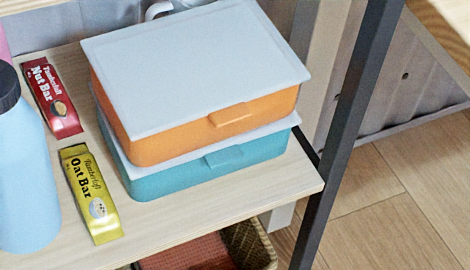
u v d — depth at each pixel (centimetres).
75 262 70.0
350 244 131.3
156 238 72.3
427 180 141.7
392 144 146.6
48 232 69.1
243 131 72.7
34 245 69.0
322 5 87.1
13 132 57.2
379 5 58.6
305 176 78.5
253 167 78.7
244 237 105.8
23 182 61.0
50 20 85.5
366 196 138.1
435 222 135.8
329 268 127.9
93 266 69.9
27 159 59.4
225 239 113.2
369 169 142.2
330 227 133.1
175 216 74.0
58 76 82.4
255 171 78.4
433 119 151.4
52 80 81.3
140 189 72.2
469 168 144.4
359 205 136.7
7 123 56.5
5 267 69.2
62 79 84.3
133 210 74.1
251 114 67.2
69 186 75.3
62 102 79.5
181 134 67.8
